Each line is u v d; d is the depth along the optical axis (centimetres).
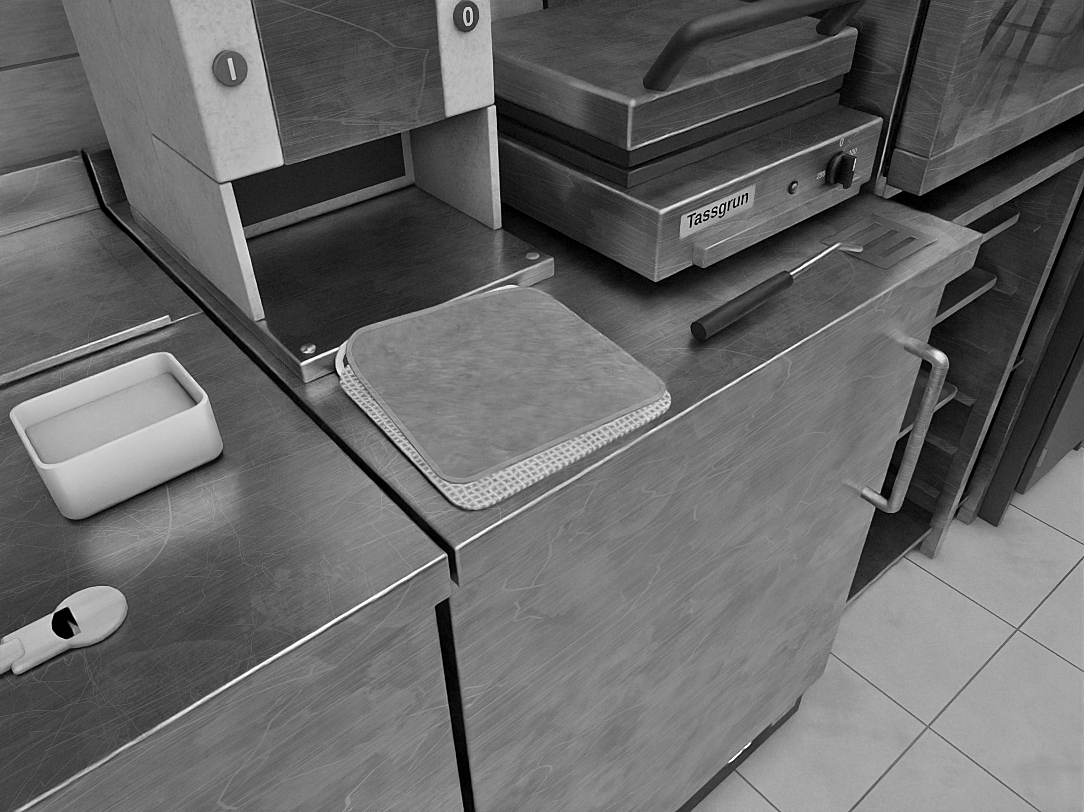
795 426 83.6
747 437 77.9
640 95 71.3
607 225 78.3
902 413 101.7
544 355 69.4
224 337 73.5
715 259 78.0
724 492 80.2
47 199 90.1
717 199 76.5
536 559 64.5
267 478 59.5
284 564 53.3
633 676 86.6
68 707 45.7
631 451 62.2
